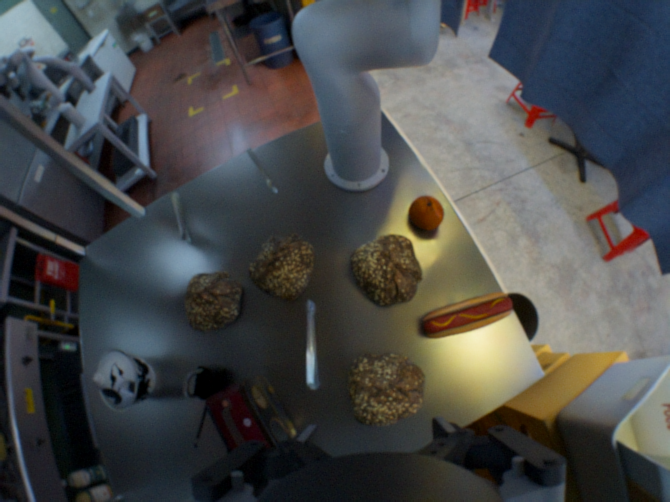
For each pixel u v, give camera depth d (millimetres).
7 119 197
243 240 487
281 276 412
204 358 415
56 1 1668
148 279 484
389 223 464
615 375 355
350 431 353
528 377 343
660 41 139
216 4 1434
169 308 456
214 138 2015
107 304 476
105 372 319
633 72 203
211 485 67
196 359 416
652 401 287
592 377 415
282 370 397
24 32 1226
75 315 1292
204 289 417
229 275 455
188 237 503
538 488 55
